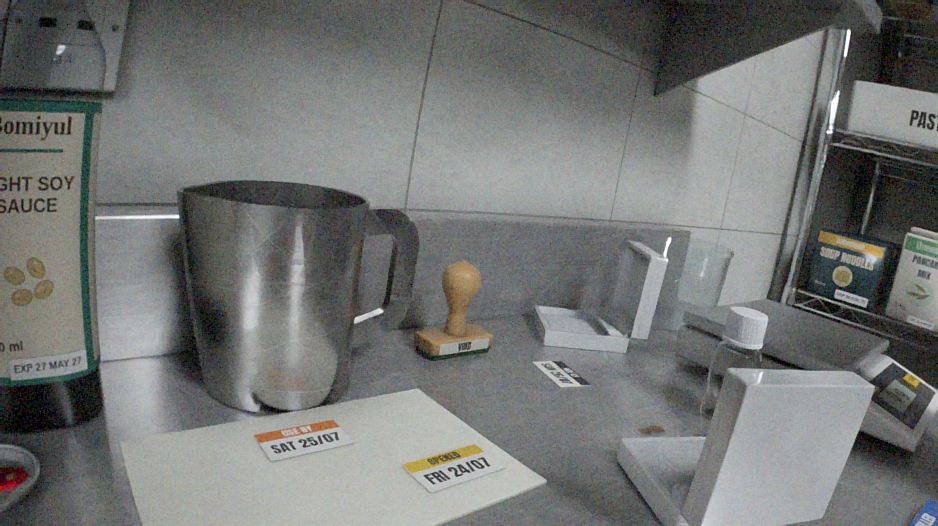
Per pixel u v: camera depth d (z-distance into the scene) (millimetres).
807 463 271
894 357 1527
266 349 289
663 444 356
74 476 189
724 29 661
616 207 743
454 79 500
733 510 262
